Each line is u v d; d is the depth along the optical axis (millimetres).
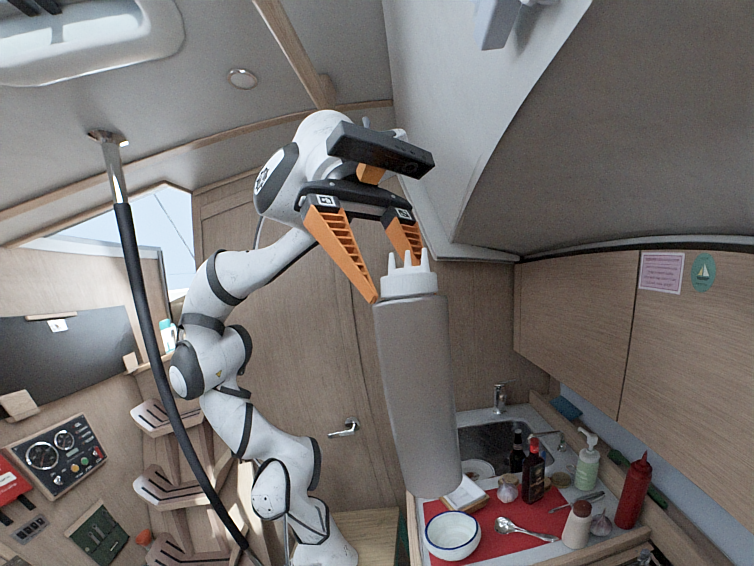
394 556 769
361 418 1033
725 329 307
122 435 488
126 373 488
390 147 168
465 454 1150
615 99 114
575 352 685
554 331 768
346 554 692
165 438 642
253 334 714
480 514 685
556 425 1044
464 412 1185
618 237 479
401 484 1255
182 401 734
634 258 425
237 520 818
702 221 272
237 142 253
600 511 704
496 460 1189
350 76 218
